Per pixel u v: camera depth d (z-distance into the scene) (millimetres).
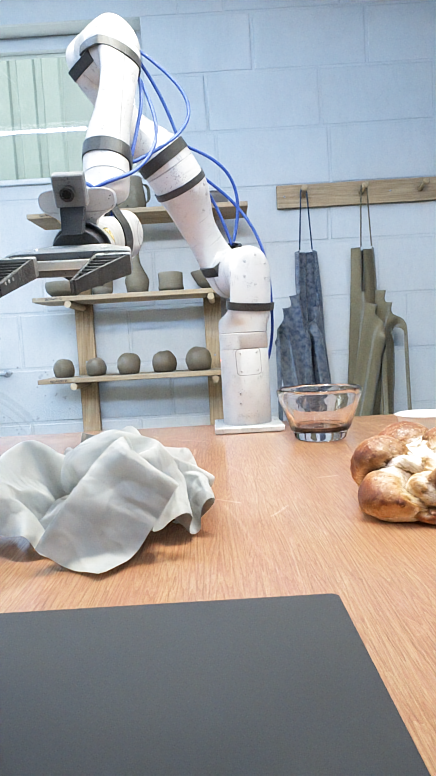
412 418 738
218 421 1150
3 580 431
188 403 2393
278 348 2251
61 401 2395
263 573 417
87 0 2268
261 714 254
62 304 2251
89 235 673
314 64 2281
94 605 380
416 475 510
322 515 545
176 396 2391
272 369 2379
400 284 2346
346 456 805
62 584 417
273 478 701
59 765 230
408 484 509
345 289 2350
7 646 326
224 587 397
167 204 1016
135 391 2390
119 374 2227
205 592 391
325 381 2238
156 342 2373
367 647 310
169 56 2282
